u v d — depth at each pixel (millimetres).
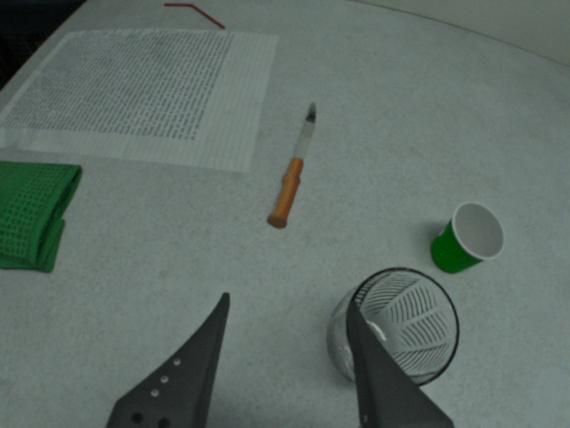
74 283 281
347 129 409
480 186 384
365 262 320
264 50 483
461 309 301
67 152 357
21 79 427
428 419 110
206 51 473
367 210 350
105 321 267
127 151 364
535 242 349
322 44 506
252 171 363
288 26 528
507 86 518
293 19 544
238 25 519
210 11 543
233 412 242
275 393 253
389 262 322
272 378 259
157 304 281
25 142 361
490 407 251
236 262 309
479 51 571
